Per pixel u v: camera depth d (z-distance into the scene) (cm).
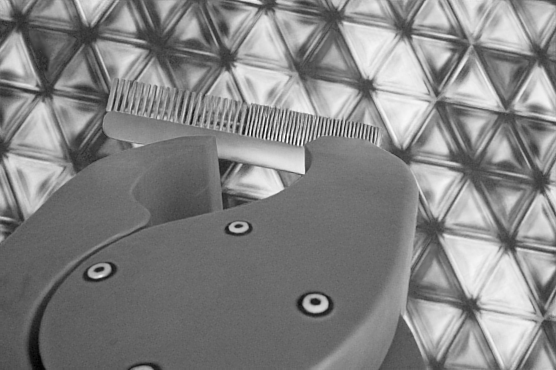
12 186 27.4
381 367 6.5
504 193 28.5
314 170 10.0
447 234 28.0
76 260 7.0
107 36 28.8
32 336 5.7
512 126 29.1
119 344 5.3
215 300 6.0
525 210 28.4
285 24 29.4
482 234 28.1
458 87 29.3
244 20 29.3
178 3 29.3
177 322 5.7
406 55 29.4
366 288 6.2
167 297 6.1
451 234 28.0
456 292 27.6
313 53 29.2
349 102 28.9
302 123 28.2
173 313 5.8
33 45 28.6
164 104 28.0
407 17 29.7
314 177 9.6
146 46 28.8
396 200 8.5
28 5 28.9
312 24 29.4
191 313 5.8
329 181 9.4
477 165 28.6
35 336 5.8
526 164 28.8
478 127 29.0
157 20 29.1
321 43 29.3
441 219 28.1
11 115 28.0
